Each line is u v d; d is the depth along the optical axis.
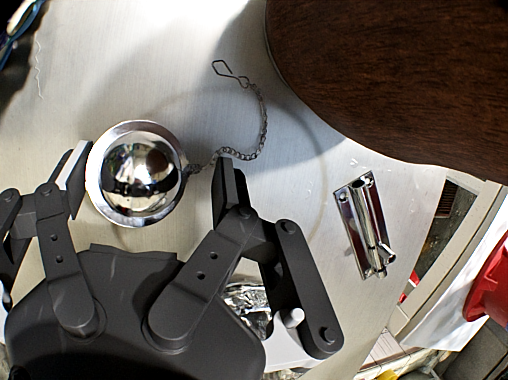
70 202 0.102
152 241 0.178
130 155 0.112
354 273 0.239
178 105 0.148
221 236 0.096
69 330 0.054
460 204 1.382
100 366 0.055
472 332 0.432
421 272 1.521
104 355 0.058
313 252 0.216
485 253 0.299
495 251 0.299
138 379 0.057
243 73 0.150
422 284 0.339
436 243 1.448
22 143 0.125
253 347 0.075
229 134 0.163
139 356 0.062
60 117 0.129
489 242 0.291
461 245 0.310
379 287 0.259
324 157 0.185
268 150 0.173
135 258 0.084
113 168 0.111
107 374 0.055
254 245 0.117
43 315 0.057
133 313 0.071
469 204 1.412
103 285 0.073
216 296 0.085
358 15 0.051
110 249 0.084
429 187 0.223
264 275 0.121
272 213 0.192
